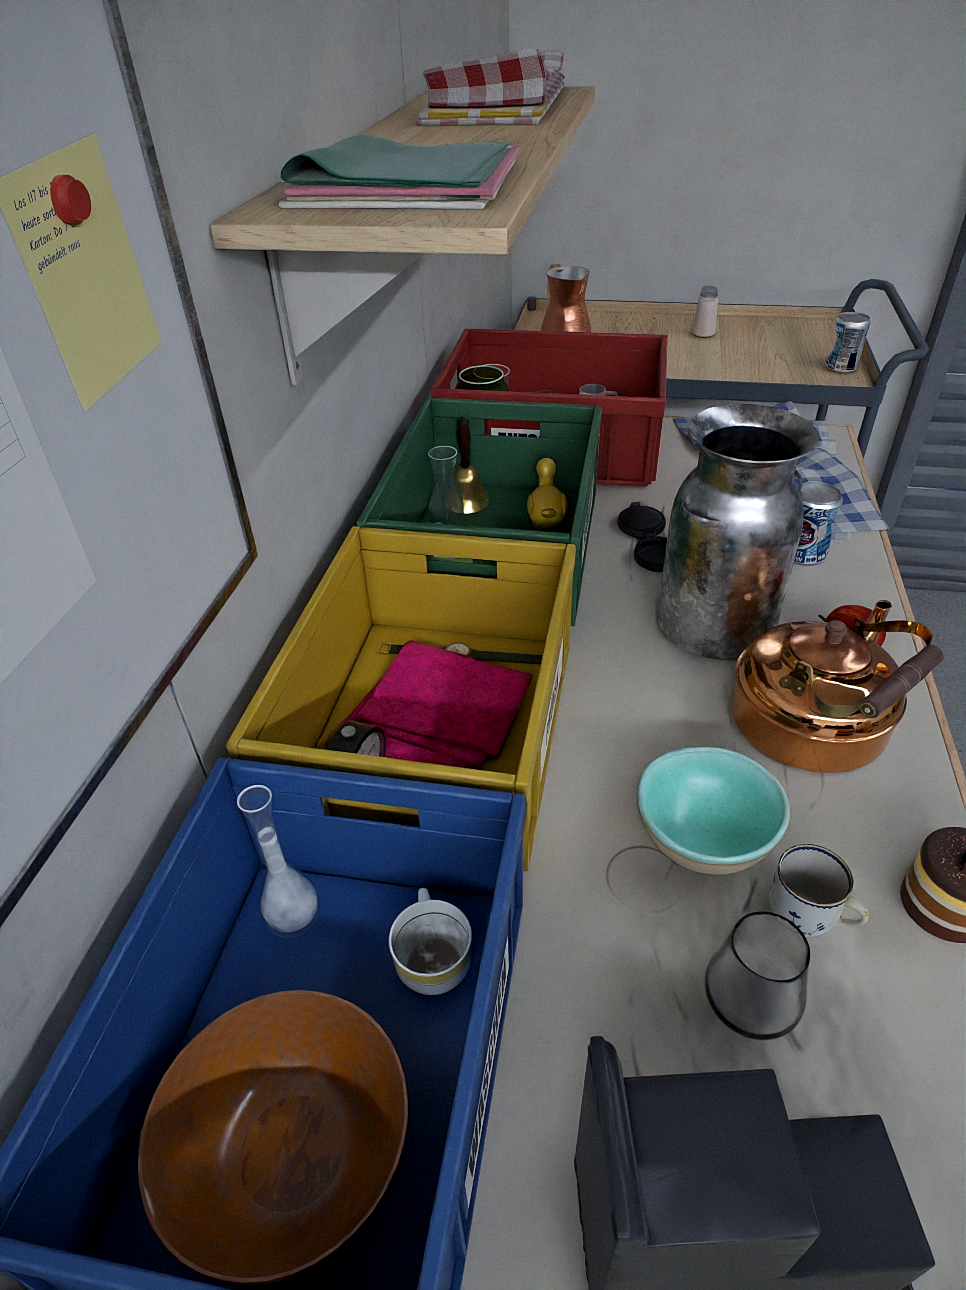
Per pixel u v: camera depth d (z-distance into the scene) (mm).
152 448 685
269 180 865
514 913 827
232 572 845
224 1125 666
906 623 971
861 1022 749
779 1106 502
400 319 1359
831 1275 525
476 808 755
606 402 1379
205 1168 638
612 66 1990
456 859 815
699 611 1079
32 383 544
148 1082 697
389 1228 630
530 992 781
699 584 1054
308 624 955
